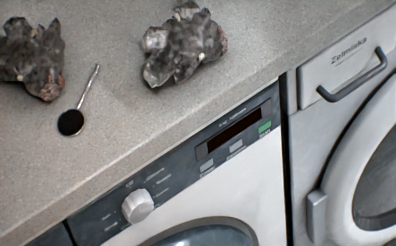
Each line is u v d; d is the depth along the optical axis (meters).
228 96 1.185
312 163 1.514
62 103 1.197
